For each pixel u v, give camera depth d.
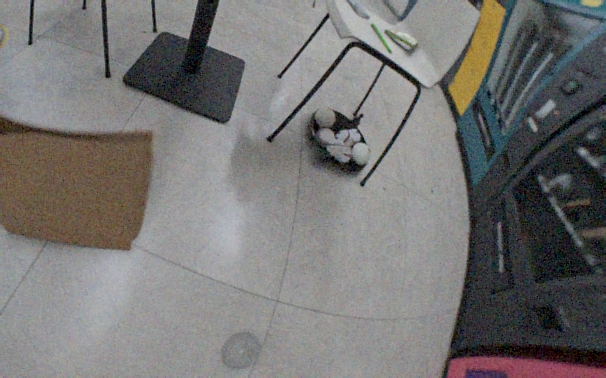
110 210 0.432
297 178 0.739
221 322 0.477
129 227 0.476
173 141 0.802
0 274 0.510
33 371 0.370
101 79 0.958
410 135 0.918
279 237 0.616
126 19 1.259
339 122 0.901
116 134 0.336
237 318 0.482
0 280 0.500
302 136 0.854
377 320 0.400
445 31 0.350
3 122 0.363
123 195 0.398
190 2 1.460
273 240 0.611
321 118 0.837
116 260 0.567
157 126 0.835
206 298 0.516
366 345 0.350
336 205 0.677
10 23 1.195
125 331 0.460
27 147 0.330
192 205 0.671
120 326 0.467
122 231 0.499
